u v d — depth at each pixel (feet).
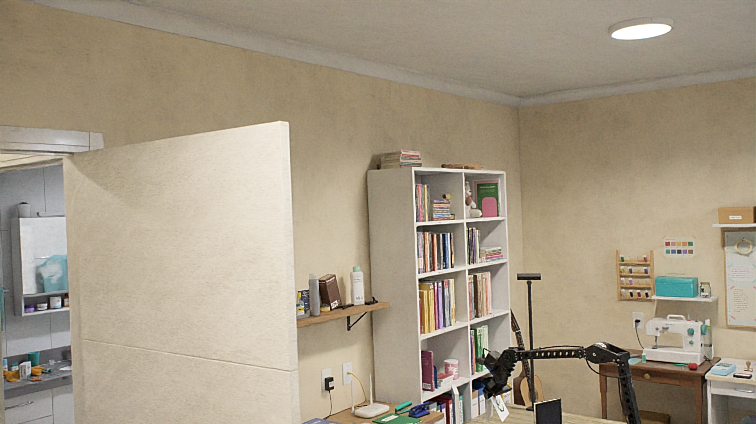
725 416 14.729
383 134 13.210
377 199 12.580
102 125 8.545
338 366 12.006
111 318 7.817
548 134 17.423
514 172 17.677
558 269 17.378
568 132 17.095
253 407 6.428
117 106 8.715
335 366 11.943
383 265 12.545
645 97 15.921
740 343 14.863
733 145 14.818
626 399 8.119
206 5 8.997
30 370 14.335
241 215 6.441
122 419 7.750
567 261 17.224
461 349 13.646
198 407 6.921
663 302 15.825
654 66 14.256
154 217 7.262
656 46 12.403
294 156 11.249
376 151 13.021
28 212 14.952
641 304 16.134
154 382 7.359
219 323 6.683
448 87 15.072
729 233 14.853
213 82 9.949
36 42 7.911
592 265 16.831
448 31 10.793
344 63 12.244
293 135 11.242
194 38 9.697
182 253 6.995
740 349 14.867
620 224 16.375
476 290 14.003
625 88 16.144
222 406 6.697
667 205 15.700
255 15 9.532
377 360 12.707
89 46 8.431
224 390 6.671
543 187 17.555
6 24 7.649
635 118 16.077
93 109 8.454
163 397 7.271
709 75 14.997
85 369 8.188
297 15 9.609
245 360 6.474
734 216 14.272
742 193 14.742
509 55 12.688
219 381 6.711
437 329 12.777
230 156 6.506
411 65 13.244
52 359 15.589
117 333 7.754
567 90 16.830
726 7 10.026
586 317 16.969
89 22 8.438
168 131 9.316
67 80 8.197
